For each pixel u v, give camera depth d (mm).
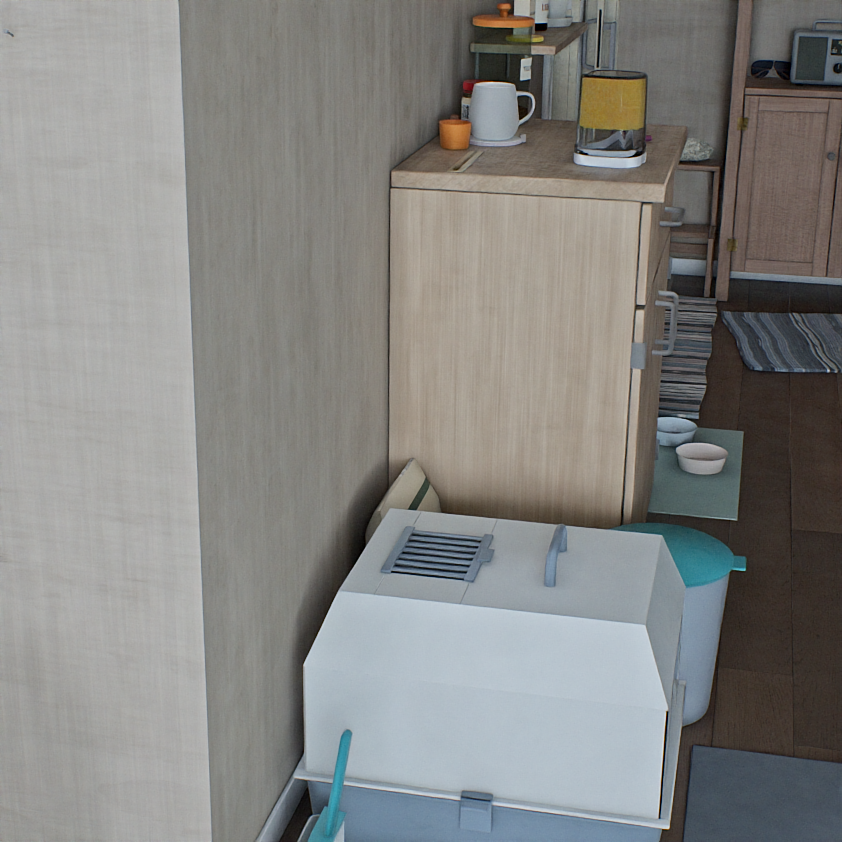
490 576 2152
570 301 2568
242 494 1941
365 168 2408
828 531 3306
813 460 3707
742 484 3554
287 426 2110
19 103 1667
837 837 2242
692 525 3327
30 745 1952
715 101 5199
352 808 2165
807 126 4848
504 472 2697
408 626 2080
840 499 3477
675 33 5154
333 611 2102
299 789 2311
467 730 2084
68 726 1929
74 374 1762
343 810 2171
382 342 2623
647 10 5149
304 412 2187
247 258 1881
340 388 2373
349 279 2370
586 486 2672
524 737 2068
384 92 2486
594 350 2587
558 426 2646
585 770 2064
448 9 2922
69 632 1882
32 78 1654
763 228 4983
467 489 2723
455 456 2707
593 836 2093
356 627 2094
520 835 2120
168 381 1739
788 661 2757
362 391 2513
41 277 1730
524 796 2098
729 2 5084
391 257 2611
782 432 3891
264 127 1902
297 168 2053
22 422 1798
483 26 2956
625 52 5210
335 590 2451
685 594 2427
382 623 2088
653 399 3037
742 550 3207
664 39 5168
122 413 1765
